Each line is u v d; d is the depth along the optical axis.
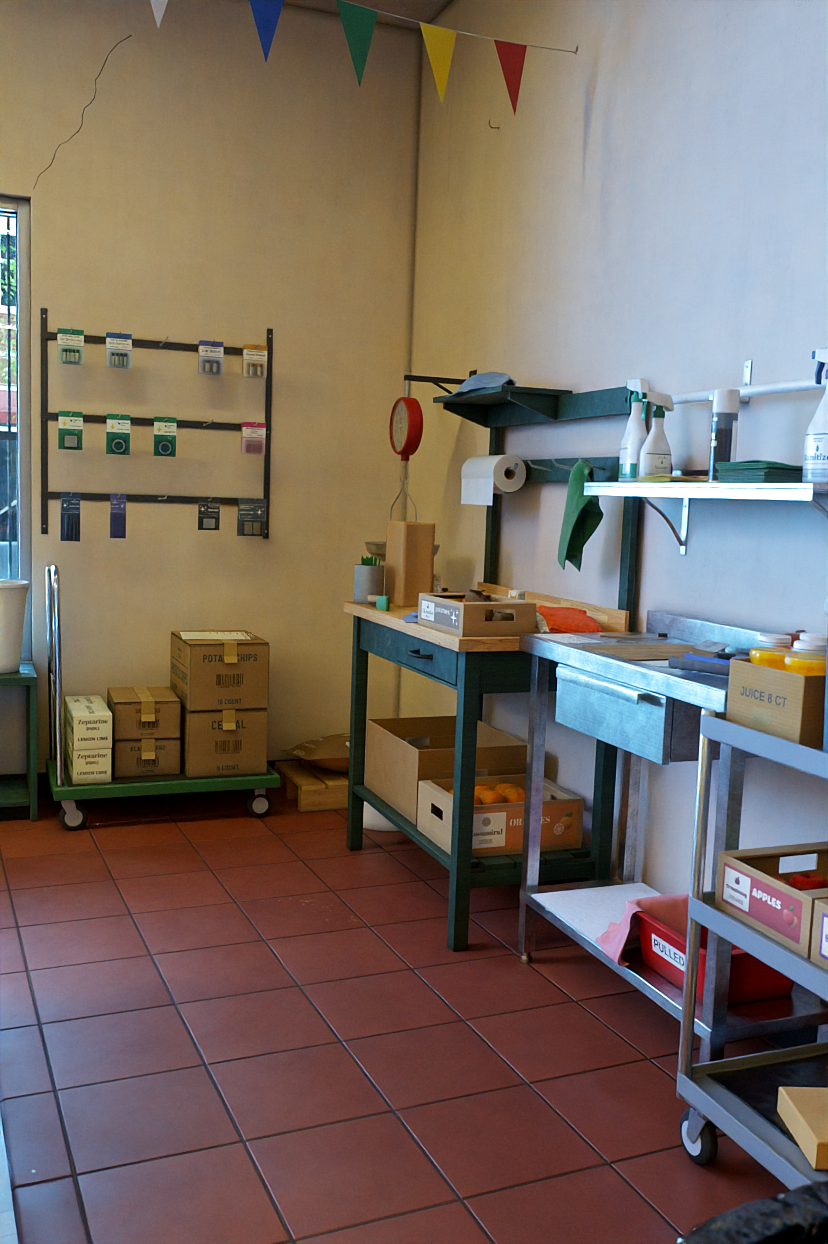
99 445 4.396
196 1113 2.252
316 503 4.742
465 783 3.050
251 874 3.667
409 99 4.678
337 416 4.730
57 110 4.197
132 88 4.282
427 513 4.655
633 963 2.571
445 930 3.253
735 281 2.766
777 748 1.867
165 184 4.368
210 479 4.569
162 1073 2.401
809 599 2.531
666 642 2.883
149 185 4.347
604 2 3.324
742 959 2.348
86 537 4.420
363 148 4.632
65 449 4.352
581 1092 2.387
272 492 4.668
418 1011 2.735
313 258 4.612
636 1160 2.146
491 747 3.528
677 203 2.990
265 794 4.301
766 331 2.660
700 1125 2.106
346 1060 2.485
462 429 4.315
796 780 2.576
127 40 4.255
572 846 3.287
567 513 3.228
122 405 4.409
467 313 4.262
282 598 4.738
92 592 4.454
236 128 4.439
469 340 4.247
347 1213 1.957
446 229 4.443
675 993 2.421
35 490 4.330
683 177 2.964
